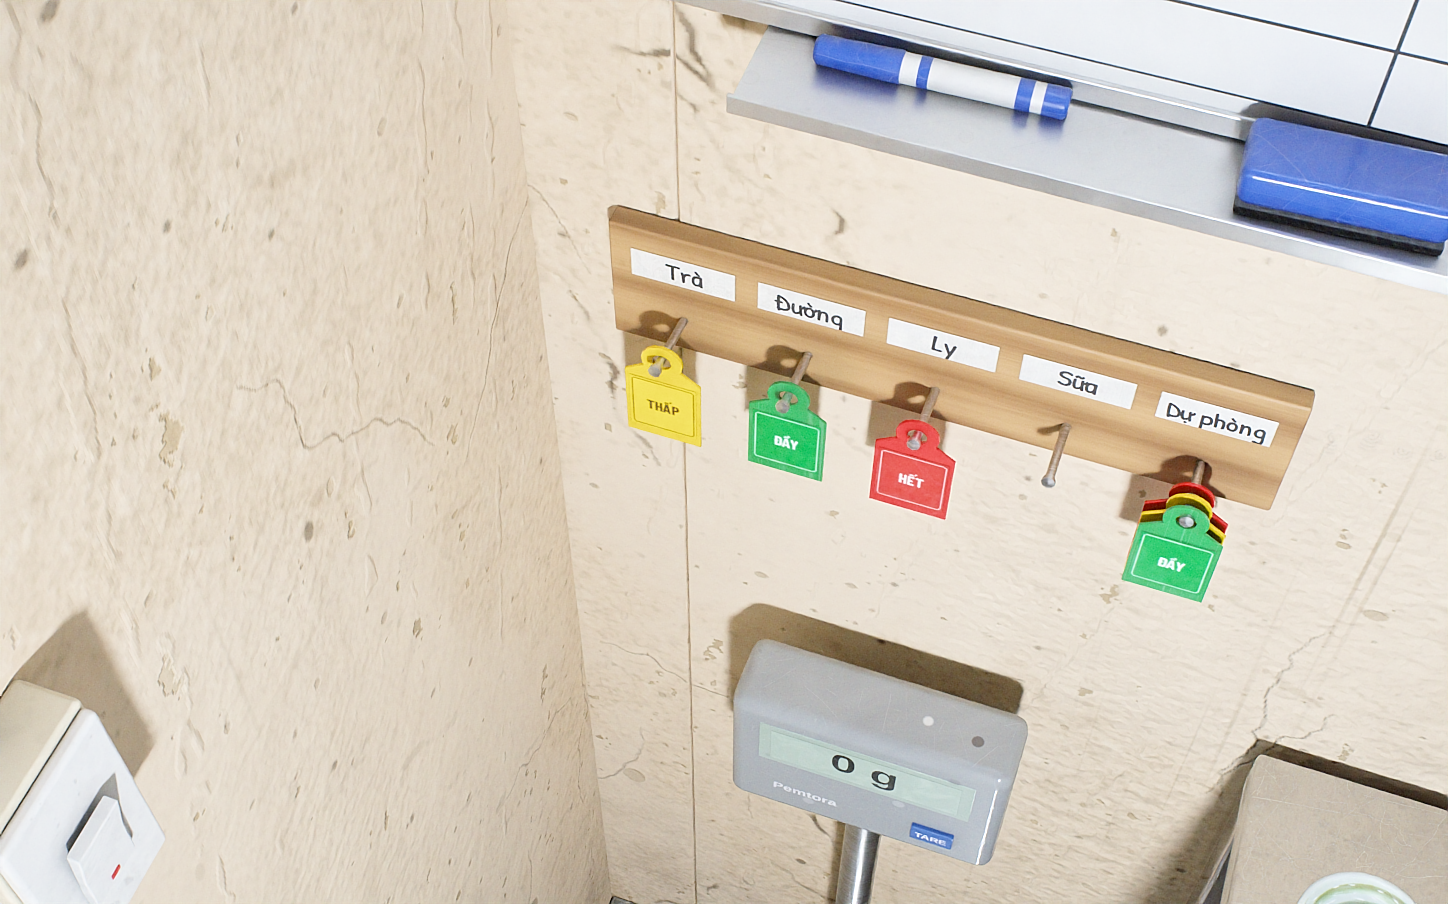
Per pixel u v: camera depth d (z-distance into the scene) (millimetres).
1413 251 910
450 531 1227
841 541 1388
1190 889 1633
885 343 1165
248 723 999
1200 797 1504
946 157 937
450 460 1189
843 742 1397
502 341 1221
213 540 899
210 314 833
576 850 1863
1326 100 916
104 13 691
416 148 1000
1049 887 1723
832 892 1897
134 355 780
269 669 1006
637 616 1582
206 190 799
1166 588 1180
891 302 1133
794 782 1477
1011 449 1234
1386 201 890
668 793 1842
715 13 1021
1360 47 886
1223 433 1124
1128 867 1640
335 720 1122
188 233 795
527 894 1716
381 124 950
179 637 893
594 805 1885
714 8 998
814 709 1400
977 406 1183
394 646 1185
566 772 1729
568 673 1633
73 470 759
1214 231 916
